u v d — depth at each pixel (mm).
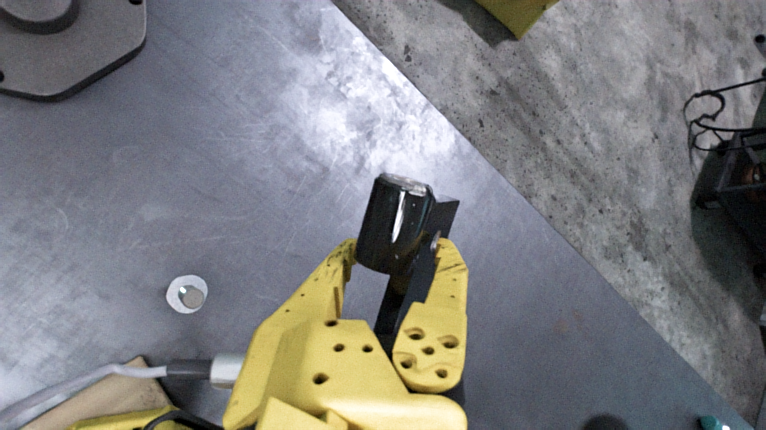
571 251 505
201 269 332
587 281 512
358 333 131
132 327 309
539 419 461
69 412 282
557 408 474
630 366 530
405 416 112
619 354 524
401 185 169
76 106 307
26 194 290
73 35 296
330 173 385
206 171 340
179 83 337
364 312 387
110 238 308
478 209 452
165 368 143
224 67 353
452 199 216
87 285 300
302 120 378
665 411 550
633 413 525
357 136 399
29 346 284
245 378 128
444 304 160
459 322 137
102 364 300
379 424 115
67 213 299
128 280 311
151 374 142
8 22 280
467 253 441
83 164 305
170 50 337
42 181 295
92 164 308
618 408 514
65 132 303
